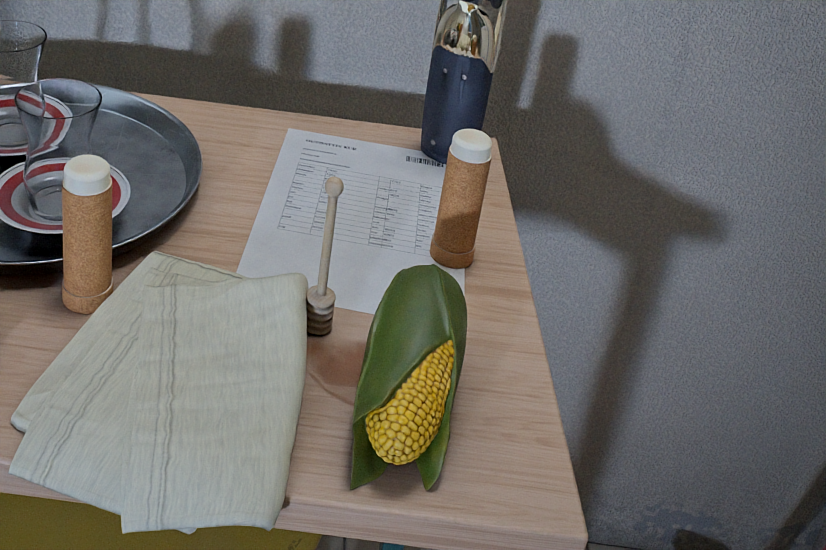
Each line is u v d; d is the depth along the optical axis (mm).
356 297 671
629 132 1020
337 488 523
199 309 616
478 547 521
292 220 747
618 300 1110
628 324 1124
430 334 554
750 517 1239
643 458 1208
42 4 1000
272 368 571
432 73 832
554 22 973
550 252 1089
